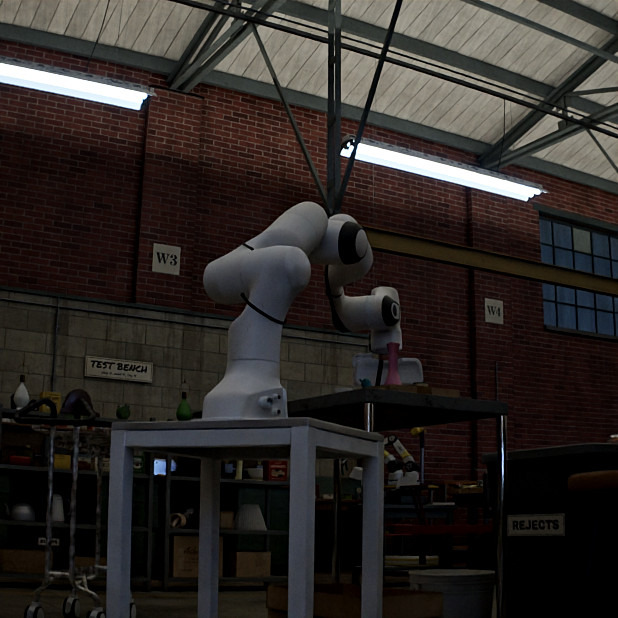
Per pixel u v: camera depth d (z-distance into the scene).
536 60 10.686
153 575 6.677
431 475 10.861
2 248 8.849
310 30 9.863
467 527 7.256
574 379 12.329
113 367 9.074
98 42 9.593
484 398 11.346
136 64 9.776
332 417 2.428
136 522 8.158
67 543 8.461
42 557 6.131
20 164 9.098
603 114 10.269
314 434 1.709
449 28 10.056
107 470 6.467
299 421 1.697
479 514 10.984
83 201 9.365
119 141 9.687
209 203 10.091
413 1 9.617
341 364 10.413
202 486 2.156
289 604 1.628
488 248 11.838
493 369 11.502
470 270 11.714
